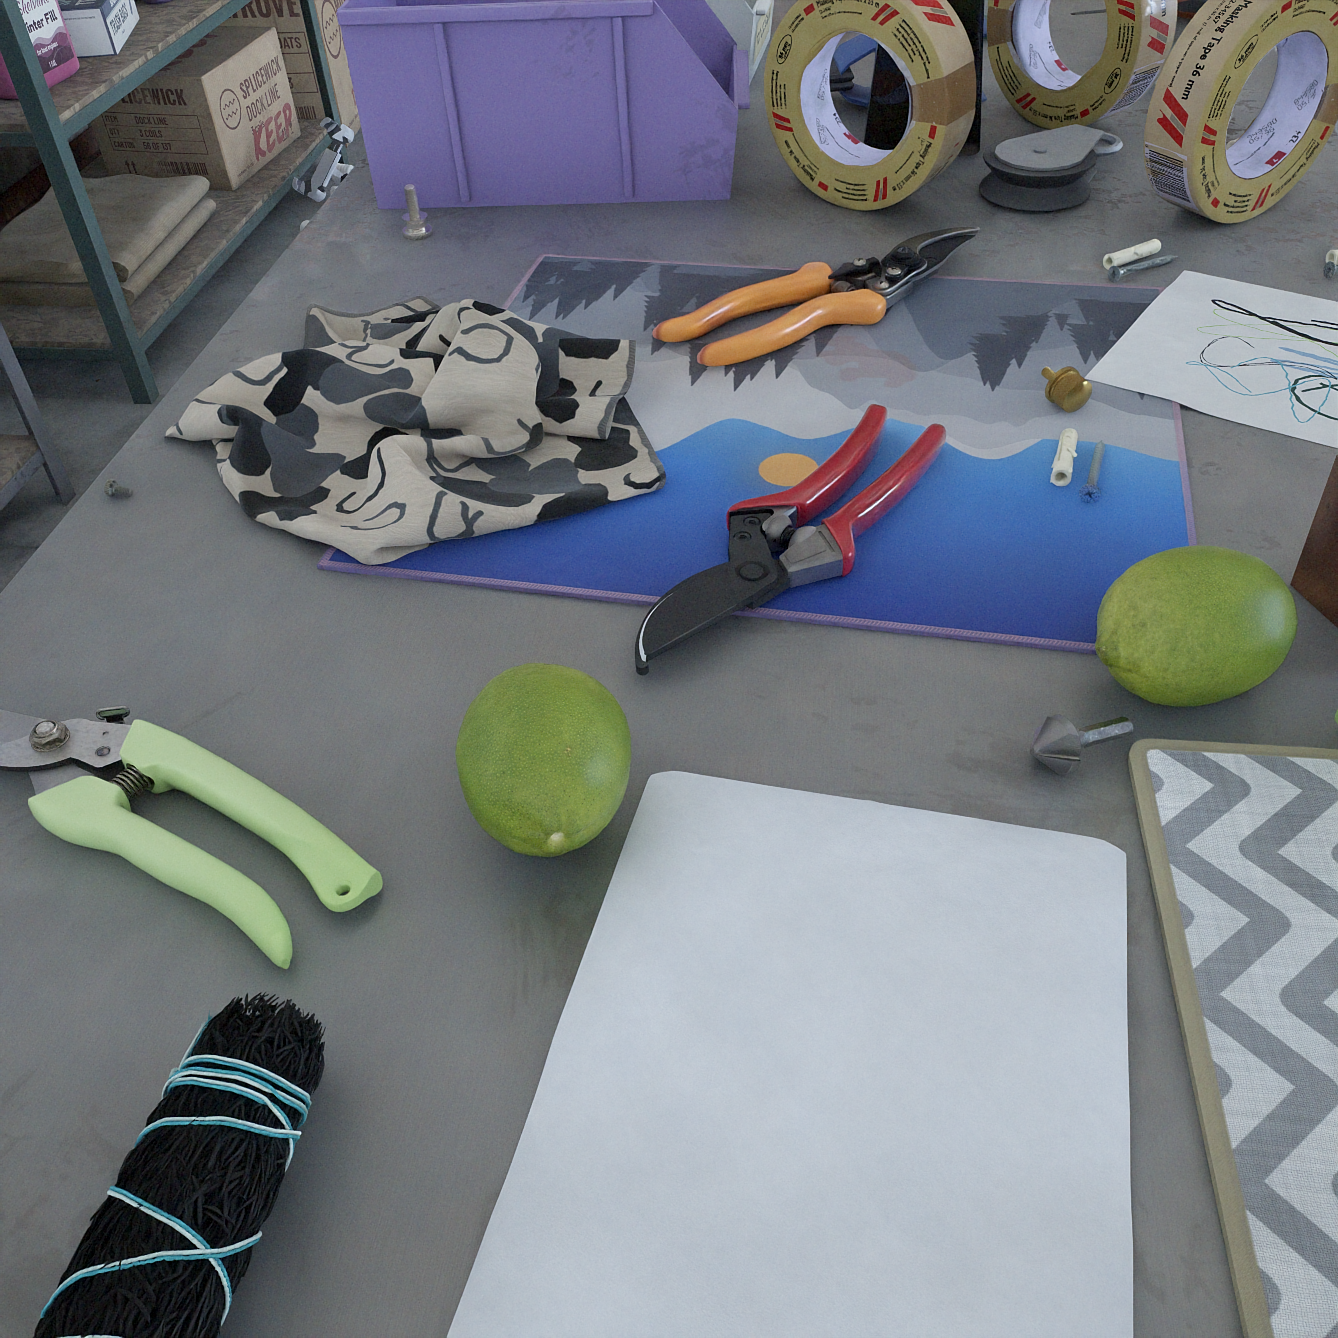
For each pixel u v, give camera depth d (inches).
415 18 29.95
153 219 97.96
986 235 30.35
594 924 15.61
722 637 19.62
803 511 21.26
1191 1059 13.77
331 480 23.28
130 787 17.49
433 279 29.81
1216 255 28.96
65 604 20.94
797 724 18.10
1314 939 14.86
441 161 32.29
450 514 21.09
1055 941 14.74
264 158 115.58
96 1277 11.27
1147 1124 13.39
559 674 15.92
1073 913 15.00
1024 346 25.99
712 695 18.63
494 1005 14.80
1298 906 15.22
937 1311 11.87
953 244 28.75
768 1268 12.27
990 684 18.56
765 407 24.61
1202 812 16.38
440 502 21.06
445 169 32.42
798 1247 12.47
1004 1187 12.88
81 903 16.21
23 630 20.47
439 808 17.17
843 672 18.89
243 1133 12.39
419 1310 12.28
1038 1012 14.02
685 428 24.15
